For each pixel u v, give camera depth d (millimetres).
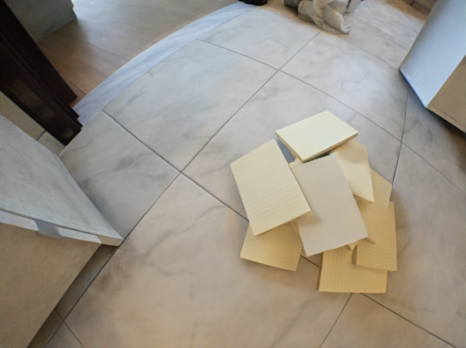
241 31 635
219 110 463
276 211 309
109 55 590
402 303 277
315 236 277
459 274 286
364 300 288
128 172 392
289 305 292
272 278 312
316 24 684
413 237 333
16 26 236
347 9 791
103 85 515
